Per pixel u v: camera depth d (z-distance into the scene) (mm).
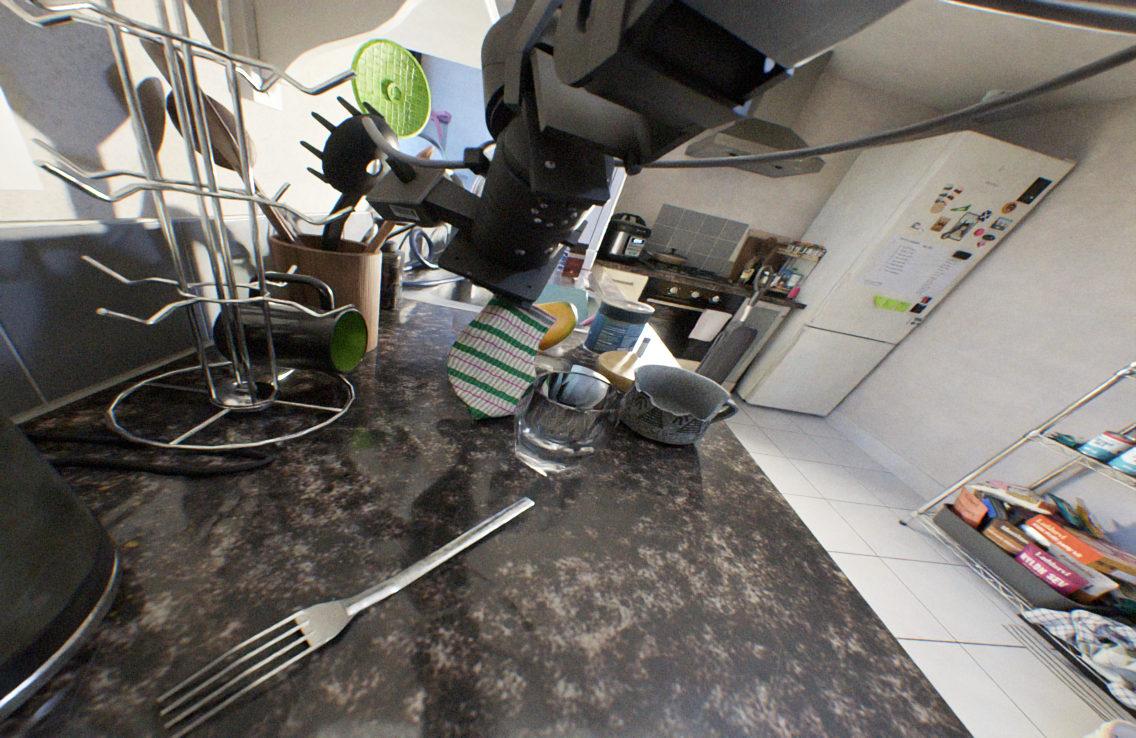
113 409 282
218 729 150
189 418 303
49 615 143
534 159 176
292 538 229
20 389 263
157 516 224
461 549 242
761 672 216
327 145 267
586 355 637
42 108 238
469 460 329
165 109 309
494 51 198
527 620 215
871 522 1684
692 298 2274
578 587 240
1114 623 1175
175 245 239
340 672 175
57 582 146
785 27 104
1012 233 1955
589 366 594
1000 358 1855
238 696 155
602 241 2250
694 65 125
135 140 294
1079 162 1781
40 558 140
